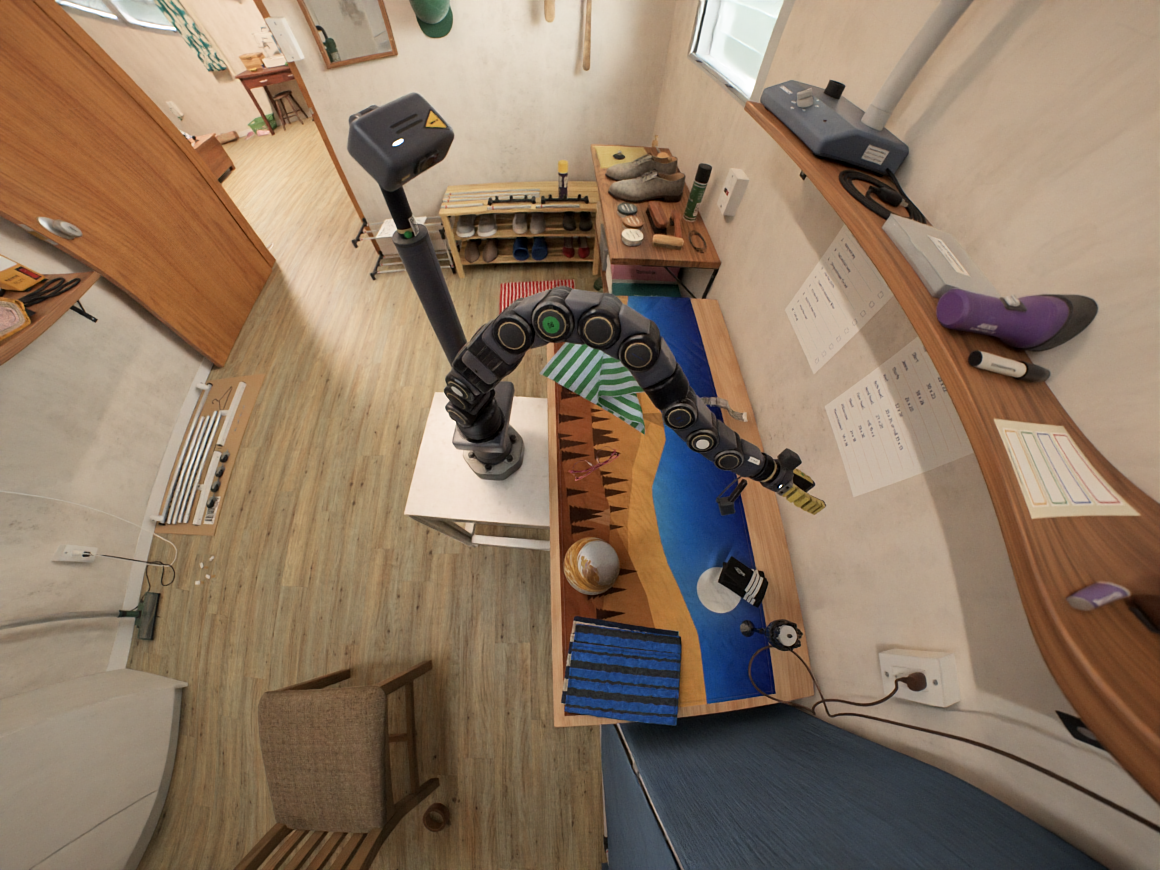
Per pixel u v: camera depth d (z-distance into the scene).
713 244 1.089
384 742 0.819
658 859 0.382
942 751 0.348
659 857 0.378
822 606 0.667
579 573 0.625
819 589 0.680
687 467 0.832
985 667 0.314
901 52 0.343
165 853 0.921
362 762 0.764
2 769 0.692
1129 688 0.151
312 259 2.220
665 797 0.447
